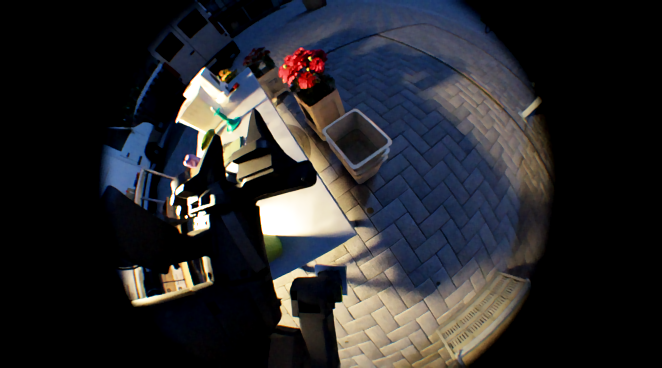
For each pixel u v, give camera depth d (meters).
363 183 0.869
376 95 1.023
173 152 2.296
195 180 0.106
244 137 0.529
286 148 0.441
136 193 0.627
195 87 0.553
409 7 1.669
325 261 0.801
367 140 0.698
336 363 0.121
